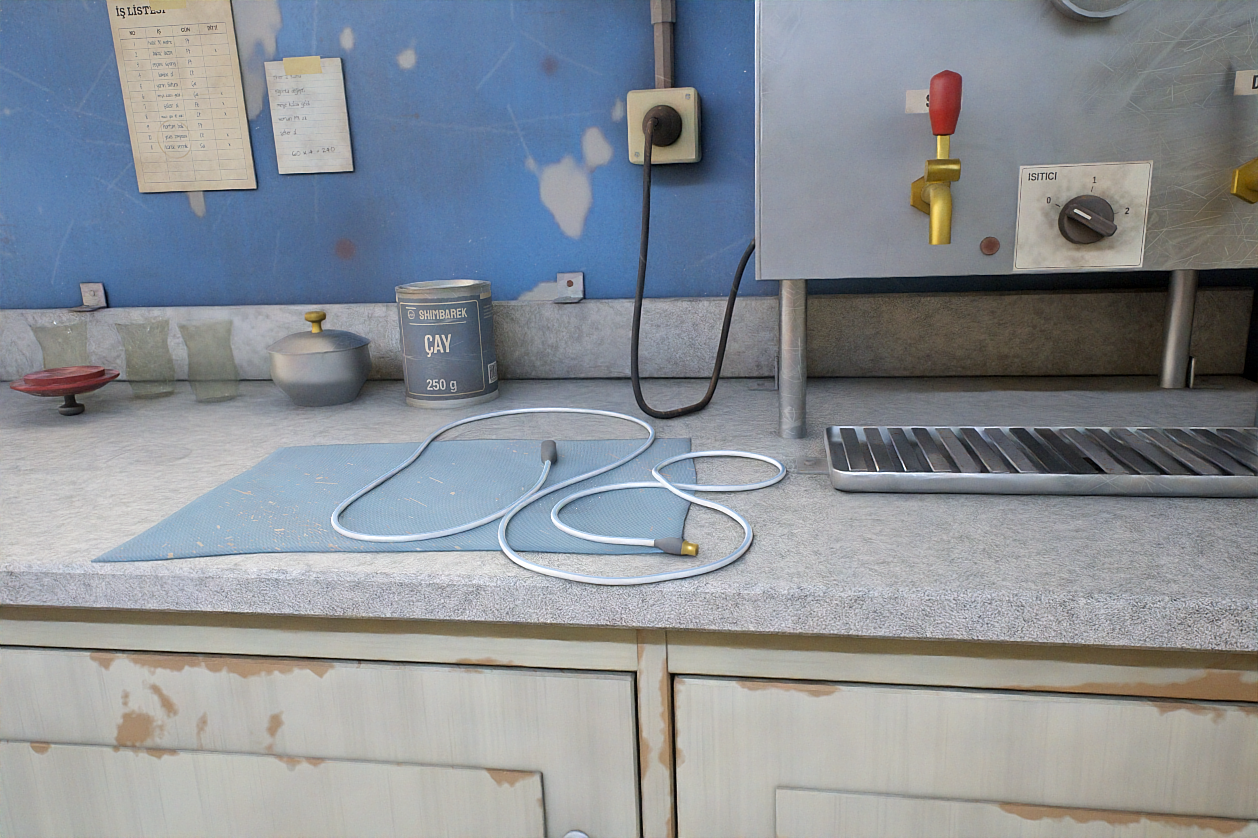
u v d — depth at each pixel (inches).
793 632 19.53
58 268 44.69
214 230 42.97
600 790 22.38
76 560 22.26
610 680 21.58
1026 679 20.04
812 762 21.30
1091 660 19.71
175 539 23.23
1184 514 22.49
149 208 43.19
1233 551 20.24
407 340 36.56
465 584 20.41
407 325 36.34
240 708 23.40
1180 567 19.53
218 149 41.76
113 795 24.54
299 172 41.45
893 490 24.67
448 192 40.83
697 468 27.59
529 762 22.49
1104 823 20.40
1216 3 24.92
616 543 21.62
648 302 39.82
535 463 28.62
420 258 41.79
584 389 39.18
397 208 41.37
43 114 42.82
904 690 20.57
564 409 35.19
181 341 43.72
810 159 27.47
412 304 35.90
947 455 27.74
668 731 21.69
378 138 40.70
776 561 20.59
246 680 23.16
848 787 21.32
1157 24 25.25
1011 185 26.81
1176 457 25.02
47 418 37.54
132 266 44.07
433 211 41.15
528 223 40.63
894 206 27.45
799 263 28.28
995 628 18.79
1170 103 25.67
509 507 24.22
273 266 42.98
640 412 34.77
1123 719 19.89
